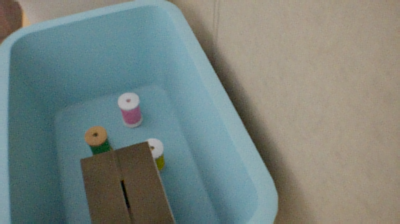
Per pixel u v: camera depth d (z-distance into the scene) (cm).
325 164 22.8
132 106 43.2
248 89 33.2
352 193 20.4
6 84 33.1
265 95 29.7
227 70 37.6
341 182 21.3
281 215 32.9
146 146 34.0
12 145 29.6
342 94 19.1
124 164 32.6
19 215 26.1
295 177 27.9
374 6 14.8
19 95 35.7
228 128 29.9
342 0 16.9
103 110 48.2
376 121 16.8
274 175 32.3
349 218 21.2
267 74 28.2
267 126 31.0
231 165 30.6
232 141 29.2
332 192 22.7
